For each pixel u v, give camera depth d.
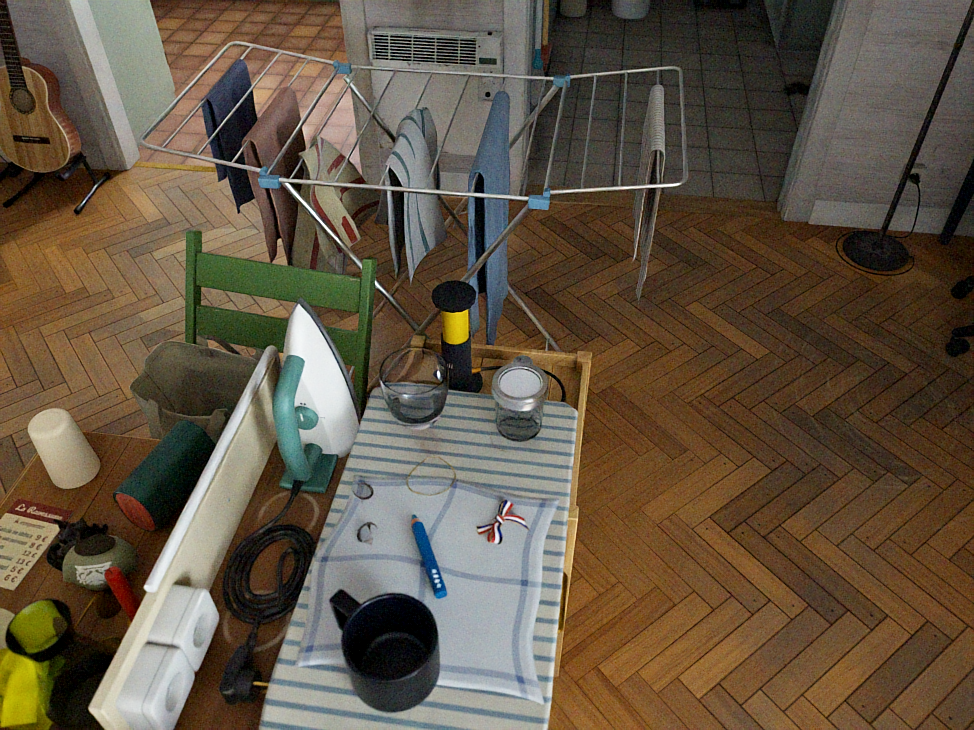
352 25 2.822
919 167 2.856
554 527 0.981
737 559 2.028
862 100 2.753
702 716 1.746
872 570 2.003
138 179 3.357
